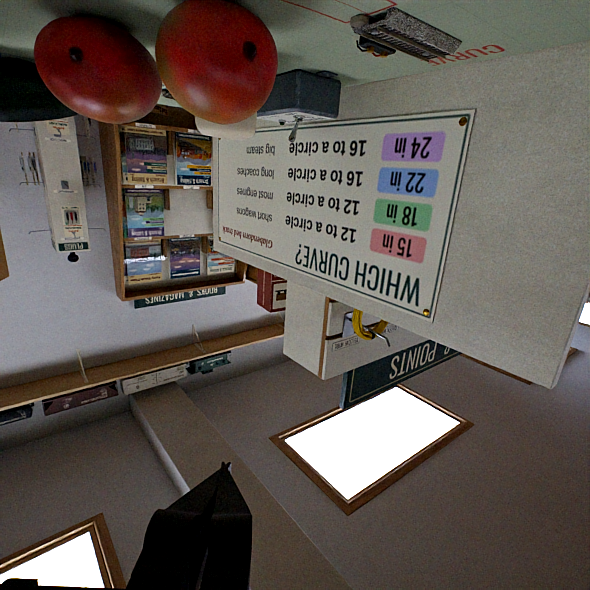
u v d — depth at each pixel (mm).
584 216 351
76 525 1763
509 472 2262
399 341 865
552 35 320
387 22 290
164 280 2432
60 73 321
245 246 849
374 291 570
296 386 3056
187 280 2565
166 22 269
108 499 1922
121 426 2463
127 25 356
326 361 721
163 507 1896
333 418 2674
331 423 2618
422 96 458
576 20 290
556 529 1905
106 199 2109
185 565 163
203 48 263
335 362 740
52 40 315
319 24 324
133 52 337
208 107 296
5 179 1831
